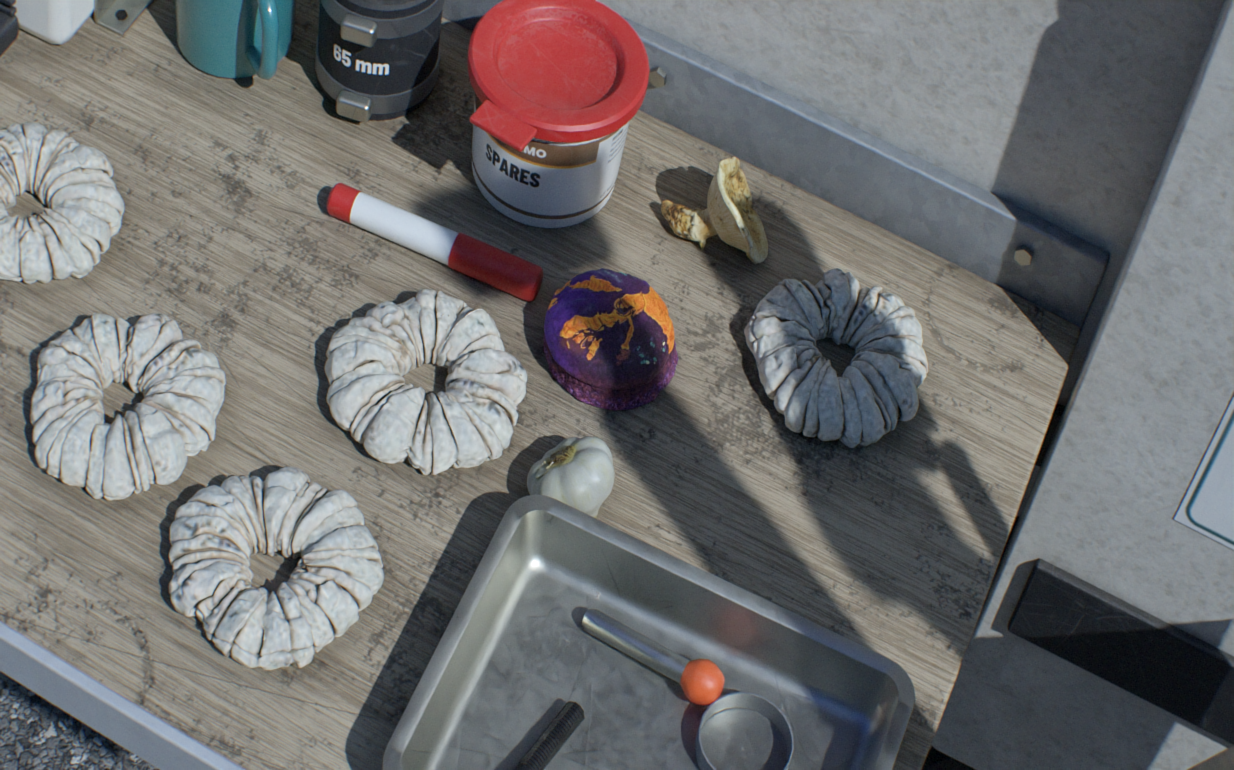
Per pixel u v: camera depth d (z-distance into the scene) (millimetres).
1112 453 1286
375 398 1150
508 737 1061
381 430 1136
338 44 1265
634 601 1114
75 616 1065
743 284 1266
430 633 1093
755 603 1091
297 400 1167
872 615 1141
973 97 1235
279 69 1315
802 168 1312
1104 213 1244
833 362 1241
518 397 1175
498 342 1191
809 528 1168
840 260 1290
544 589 1116
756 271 1274
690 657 1105
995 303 1288
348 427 1150
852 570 1156
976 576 1166
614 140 1237
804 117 1286
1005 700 1477
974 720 1506
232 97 1295
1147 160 1205
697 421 1201
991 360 1261
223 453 1139
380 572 1093
